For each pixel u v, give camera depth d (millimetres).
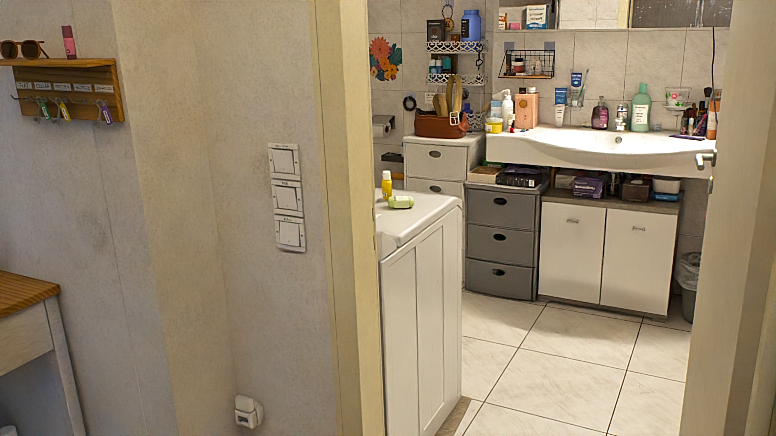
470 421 2405
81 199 1536
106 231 1528
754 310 1254
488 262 3360
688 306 3037
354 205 1456
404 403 2050
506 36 3377
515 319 3161
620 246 3063
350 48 1364
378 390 1678
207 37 1501
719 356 1494
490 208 3273
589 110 3293
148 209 1458
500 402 2512
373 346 1622
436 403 2306
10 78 1527
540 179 3214
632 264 3061
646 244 3004
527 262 3273
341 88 1364
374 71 3888
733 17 1790
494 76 3469
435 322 2207
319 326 1602
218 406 1753
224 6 1453
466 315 3219
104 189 1488
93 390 1750
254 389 1780
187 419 1651
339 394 1624
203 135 1585
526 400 2519
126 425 1726
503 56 3415
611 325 3072
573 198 3107
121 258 1532
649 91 3138
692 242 3249
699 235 3225
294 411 1732
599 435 2303
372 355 1623
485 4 3470
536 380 2649
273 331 1681
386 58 3827
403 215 2043
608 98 3234
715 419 1470
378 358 1656
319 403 1680
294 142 1474
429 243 2080
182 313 1591
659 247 2981
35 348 1648
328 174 1444
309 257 1552
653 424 2353
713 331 1631
